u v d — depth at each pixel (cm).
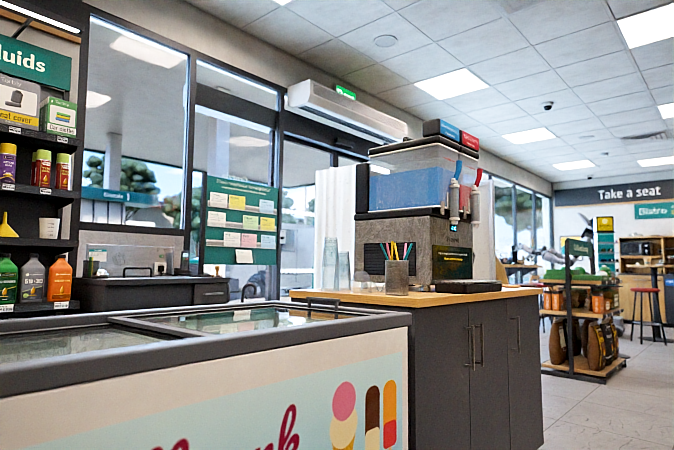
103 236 280.5
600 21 353.0
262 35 376.6
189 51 331.8
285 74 403.5
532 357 228.7
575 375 412.3
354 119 433.5
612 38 378.7
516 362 212.1
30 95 229.6
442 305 161.3
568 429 285.2
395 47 393.7
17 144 244.5
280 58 399.9
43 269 221.4
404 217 190.3
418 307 145.2
